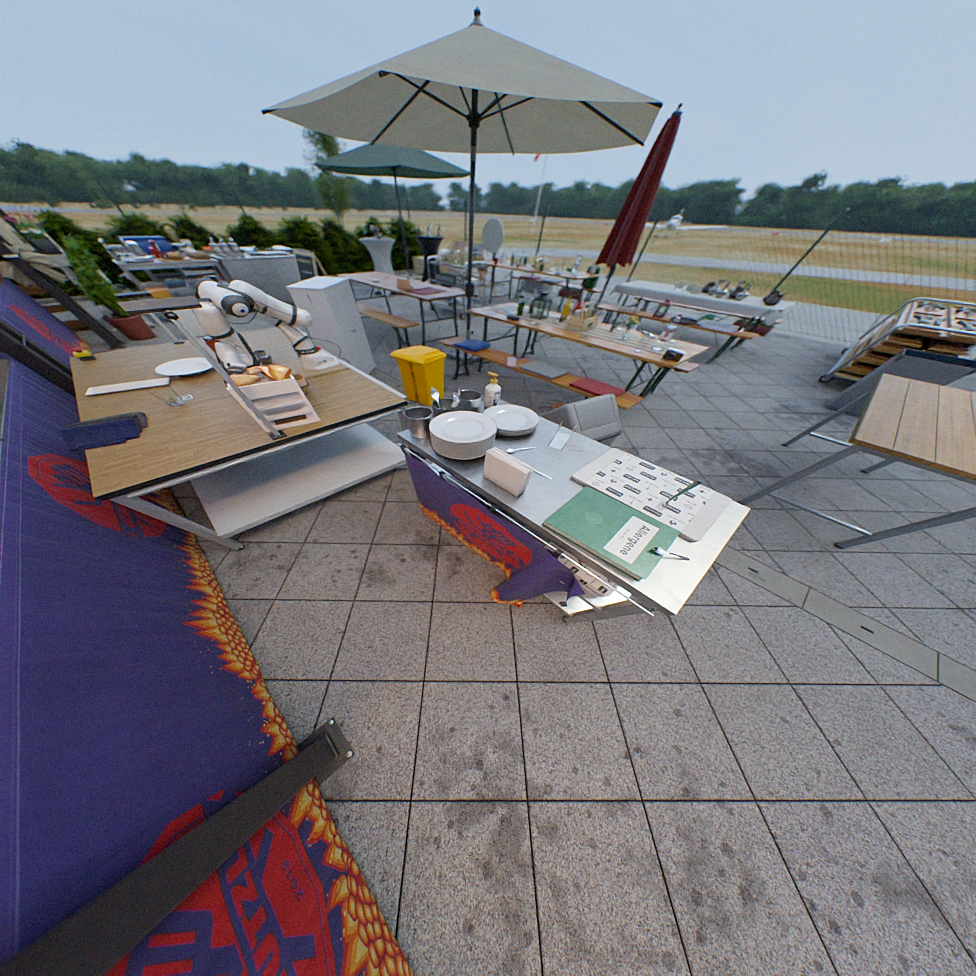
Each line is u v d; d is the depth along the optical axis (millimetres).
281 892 637
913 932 797
